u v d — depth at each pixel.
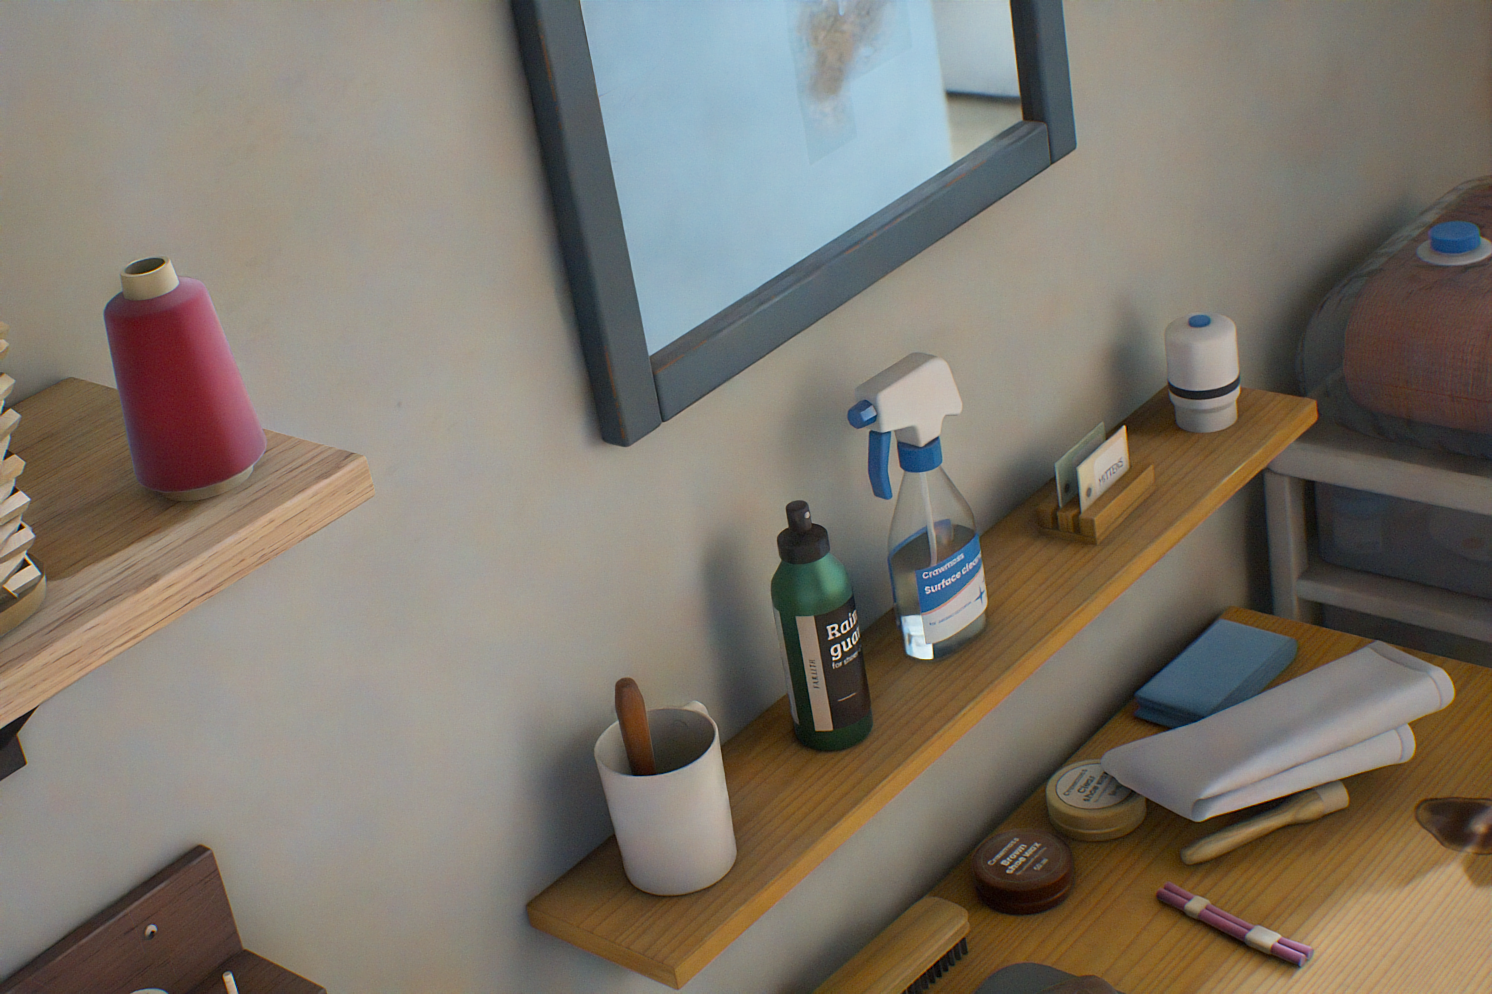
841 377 1.622
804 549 1.507
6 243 1.122
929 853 1.812
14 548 0.923
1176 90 1.877
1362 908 1.688
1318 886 1.717
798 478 1.607
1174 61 1.867
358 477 1.016
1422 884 1.699
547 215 1.384
